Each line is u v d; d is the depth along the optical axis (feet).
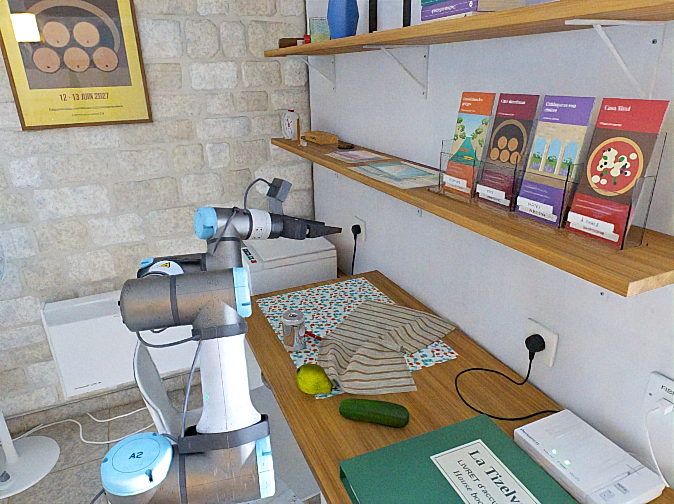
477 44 3.515
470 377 3.624
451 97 3.894
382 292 5.043
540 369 3.483
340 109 5.917
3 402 6.477
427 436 2.891
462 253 4.113
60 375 6.337
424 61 4.118
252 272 5.685
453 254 4.238
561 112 2.560
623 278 1.971
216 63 6.161
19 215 5.828
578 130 2.466
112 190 6.186
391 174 3.967
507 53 3.263
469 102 3.226
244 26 6.169
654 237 2.419
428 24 2.852
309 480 3.880
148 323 2.073
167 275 2.159
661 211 2.479
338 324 4.428
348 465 2.696
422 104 4.286
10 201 5.737
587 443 2.810
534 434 2.890
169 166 6.375
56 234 6.054
